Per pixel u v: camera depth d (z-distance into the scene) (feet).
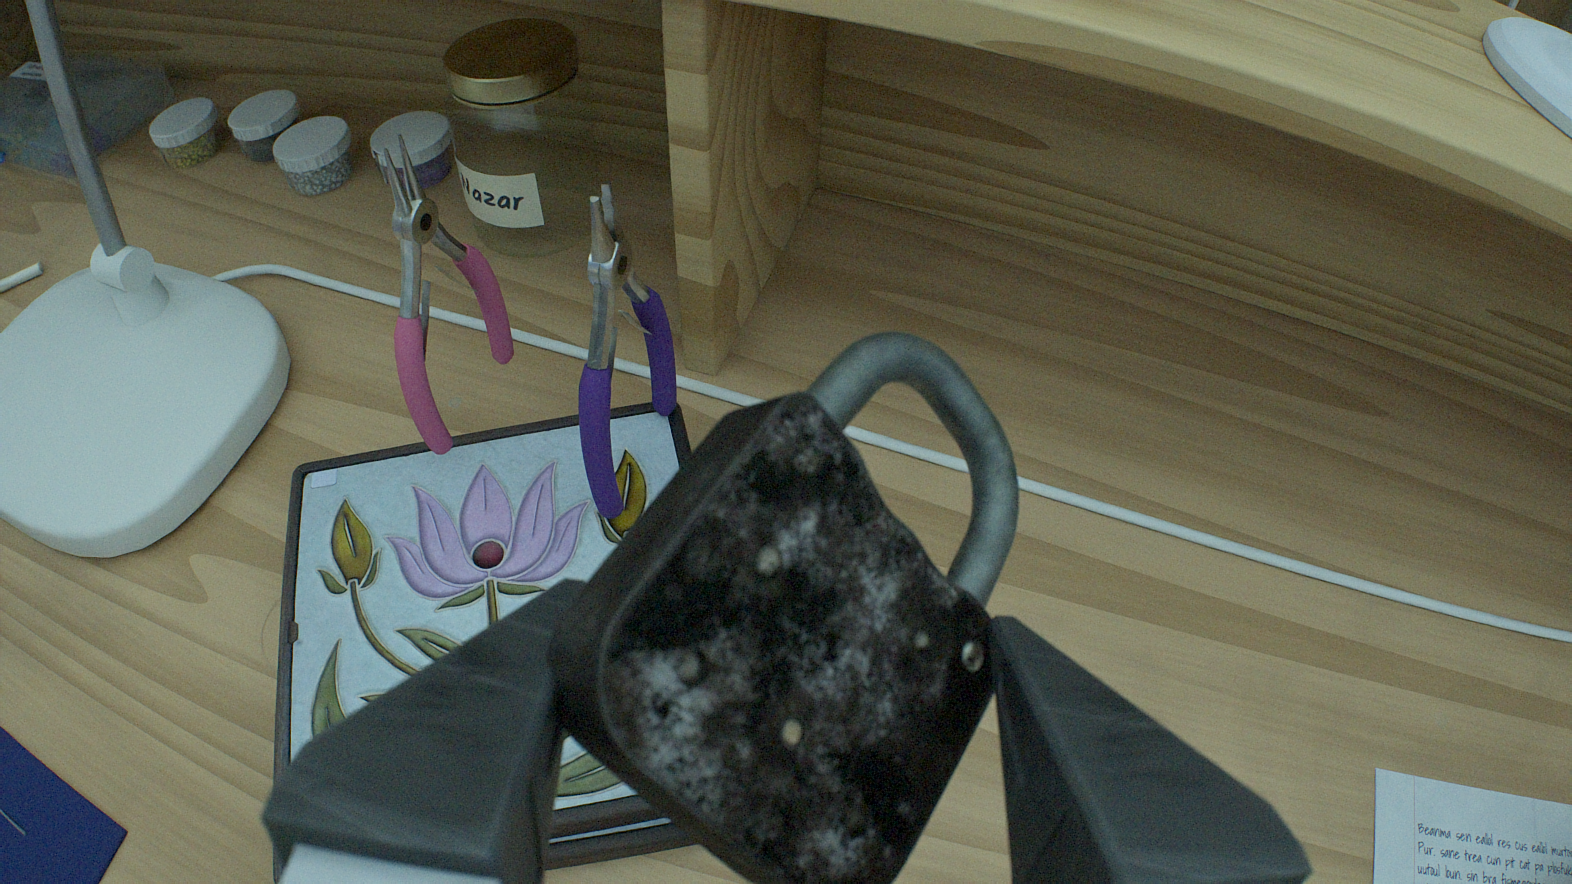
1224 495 1.223
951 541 1.163
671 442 1.146
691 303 1.219
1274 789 0.949
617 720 0.338
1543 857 0.862
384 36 1.643
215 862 0.839
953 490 1.214
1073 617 1.096
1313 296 1.424
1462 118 0.701
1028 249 1.544
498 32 1.310
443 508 1.064
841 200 1.606
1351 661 1.056
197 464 1.098
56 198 1.606
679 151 1.028
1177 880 0.285
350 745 0.300
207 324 1.238
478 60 1.251
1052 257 1.534
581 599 0.382
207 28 1.755
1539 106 0.737
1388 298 1.366
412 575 1.003
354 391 1.283
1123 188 1.412
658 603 0.358
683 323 1.255
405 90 1.740
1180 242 1.448
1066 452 1.262
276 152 1.518
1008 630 0.458
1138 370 1.371
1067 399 1.326
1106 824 0.311
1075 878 0.319
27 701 0.923
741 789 0.367
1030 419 1.298
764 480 0.401
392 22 1.610
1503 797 0.920
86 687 0.949
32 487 1.031
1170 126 1.299
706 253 1.140
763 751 0.377
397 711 0.325
